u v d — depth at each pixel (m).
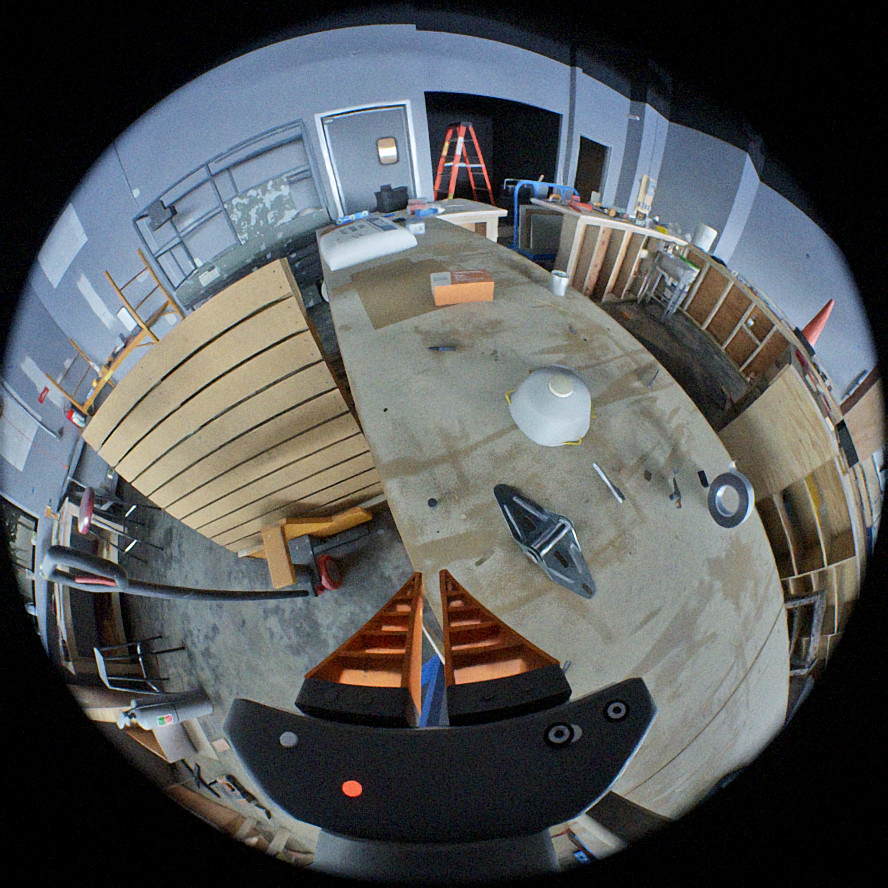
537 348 0.413
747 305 1.148
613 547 0.251
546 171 2.289
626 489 0.283
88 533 0.746
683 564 0.219
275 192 1.066
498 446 0.327
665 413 0.334
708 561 0.210
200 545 1.154
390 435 0.346
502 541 0.270
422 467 0.321
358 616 0.996
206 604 0.961
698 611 0.180
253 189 0.939
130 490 1.385
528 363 0.395
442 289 0.456
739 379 1.556
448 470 0.316
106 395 1.401
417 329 0.455
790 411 0.424
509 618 0.228
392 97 0.858
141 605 0.836
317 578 0.891
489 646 0.074
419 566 0.263
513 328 0.442
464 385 0.379
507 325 0.447
